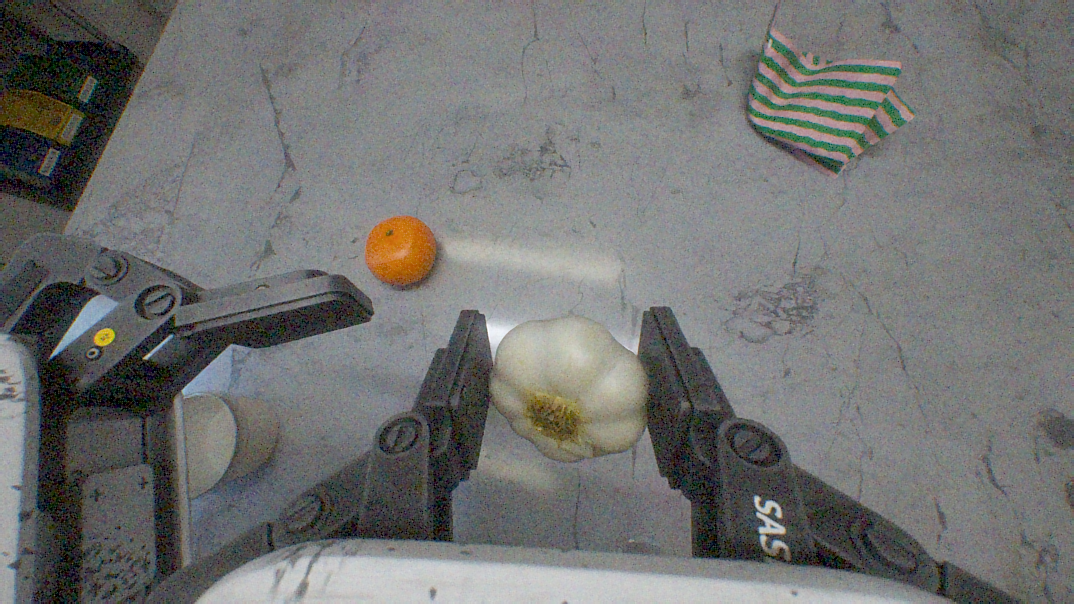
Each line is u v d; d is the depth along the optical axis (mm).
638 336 316
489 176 372
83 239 415
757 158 342
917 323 292
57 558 74
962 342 285
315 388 339
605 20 403
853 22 366
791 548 52
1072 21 339
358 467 74
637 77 380
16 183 948
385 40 434
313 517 64
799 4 378
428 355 334
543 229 351
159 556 95
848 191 325
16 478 66
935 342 288
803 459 279
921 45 351
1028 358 277
